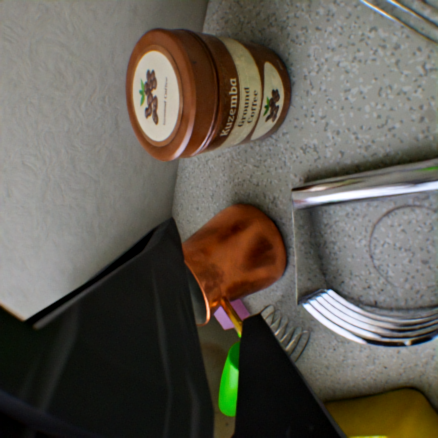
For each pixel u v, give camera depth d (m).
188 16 0.190
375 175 0.130
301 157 0.181
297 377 0.093
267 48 0.161
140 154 0.259
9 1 0.098
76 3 0.129
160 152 0.153
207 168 0.265
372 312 0.168
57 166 0.201
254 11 0.161
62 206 0.229
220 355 0.306
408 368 0.157
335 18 0.125
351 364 0.201
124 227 0.312
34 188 0.196
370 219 0.156
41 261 0.248
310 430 0.075
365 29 0.115
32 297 0.267
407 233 0.139
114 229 0.301
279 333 0.265
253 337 0.117
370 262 0.164
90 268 0.313
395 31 0.104
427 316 0.135
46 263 0.255
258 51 0.148
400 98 0.117
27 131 0.164
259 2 0.155
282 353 0.103
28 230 0.215
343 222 0.172
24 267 0.235
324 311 0.173
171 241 0.067
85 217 0.258
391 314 0.157
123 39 0.170
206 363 0.294
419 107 0.111
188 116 0.123
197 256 0.187
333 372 0.221
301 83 0.160
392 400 0.155
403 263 0.145
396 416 0.134
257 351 0.111
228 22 0.182
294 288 0.228
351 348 0.197
